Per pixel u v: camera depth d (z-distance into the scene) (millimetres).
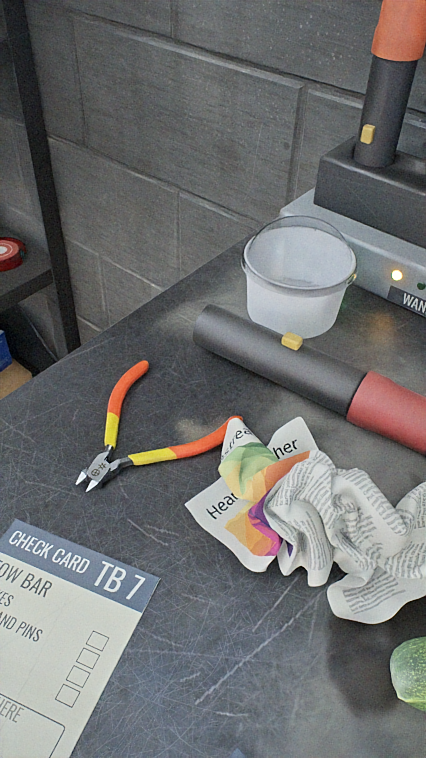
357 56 644
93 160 1020
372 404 437
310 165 753
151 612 361
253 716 322
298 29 669
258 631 354
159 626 355
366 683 335
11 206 1281
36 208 1215
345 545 365
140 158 944
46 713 320
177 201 947
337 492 358
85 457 440
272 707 325
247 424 466
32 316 1494
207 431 460
